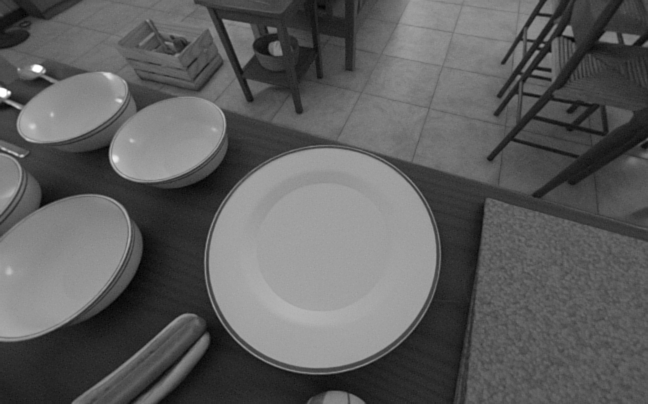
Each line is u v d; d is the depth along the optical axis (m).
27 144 0.389
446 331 0.246
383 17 2.029
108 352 0.248
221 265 0.250
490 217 0.285
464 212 0.306
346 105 1.553
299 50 1.533
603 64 0.964
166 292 0.274
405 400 0.222
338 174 0.304
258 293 0.241
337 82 1.662
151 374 0.211
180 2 2.278
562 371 0.215
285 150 0.364
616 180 1.230
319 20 1.515
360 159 0.308
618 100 0.871
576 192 1.206
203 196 0.331
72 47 1.984
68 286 0.274
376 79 1.662
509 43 1.798
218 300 0.233
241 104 1.593
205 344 0.224
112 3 2.317
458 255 0.281
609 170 1.259
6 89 0.457
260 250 0.270
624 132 0.800
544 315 0.235
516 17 1.957
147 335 0.254
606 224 0.292
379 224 0.280
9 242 0.258
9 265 0.257
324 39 1.909
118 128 0.353
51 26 2.156
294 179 0.303
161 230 0.310
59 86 0.377
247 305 0.233
